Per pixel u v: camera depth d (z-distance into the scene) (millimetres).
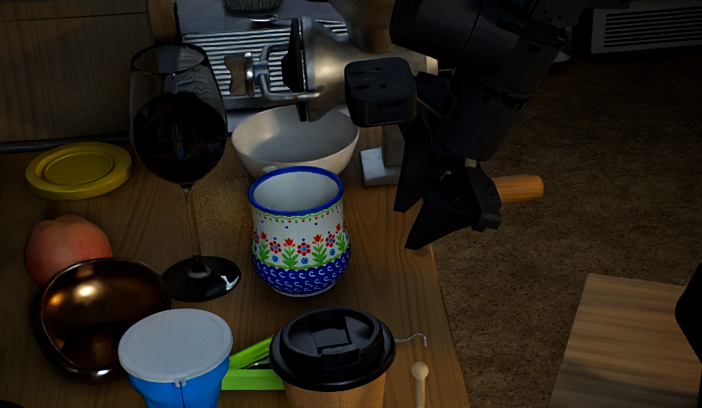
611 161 3123
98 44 1371
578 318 1186
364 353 849
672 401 1073
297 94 1191
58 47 1370
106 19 1356
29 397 1013
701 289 994
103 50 1375
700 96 3418
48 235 1092
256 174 1265
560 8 791
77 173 1335
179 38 1670
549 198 2977
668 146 3175
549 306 2585
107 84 1397
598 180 3041
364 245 1190
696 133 3229
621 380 1101
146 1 1355
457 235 2851
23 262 1196
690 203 2921
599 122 3316
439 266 2741
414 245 928
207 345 908
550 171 3095
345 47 1225
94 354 1049
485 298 2622
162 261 1184
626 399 1078
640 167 3087
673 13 3586
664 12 3583
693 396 1077
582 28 3715
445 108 862
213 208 1269
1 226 1259
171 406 908
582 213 2908
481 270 2718
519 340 2487
